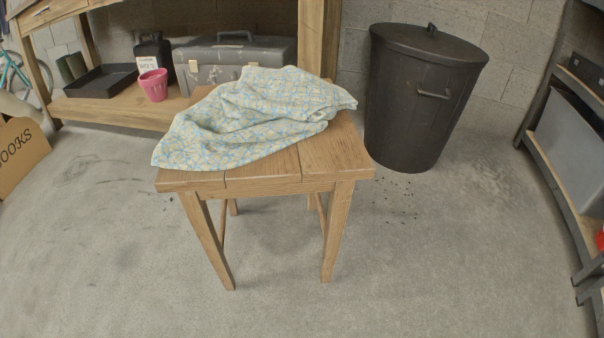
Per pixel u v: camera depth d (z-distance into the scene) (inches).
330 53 45.52
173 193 37.53
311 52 27.65
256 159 15.74
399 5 40.14
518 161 45.15
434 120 33.41
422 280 27.97
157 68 44.44
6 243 26.46
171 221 33.69
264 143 16.71
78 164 42.00
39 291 22.65
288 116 17.75
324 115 17.27
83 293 24.22
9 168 34.30
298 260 30.26
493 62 41.30
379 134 39.85
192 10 48.55
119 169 41.20
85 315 22.23
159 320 23.63
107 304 23.89
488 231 32.74
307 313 25.48
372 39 34.06
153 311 24.29
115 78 53.81
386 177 40.99
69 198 35.44
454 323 23.66
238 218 34.62
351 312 25.52
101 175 39.92
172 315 24.26
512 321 22.55
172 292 26.27
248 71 20.63
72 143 47.30
